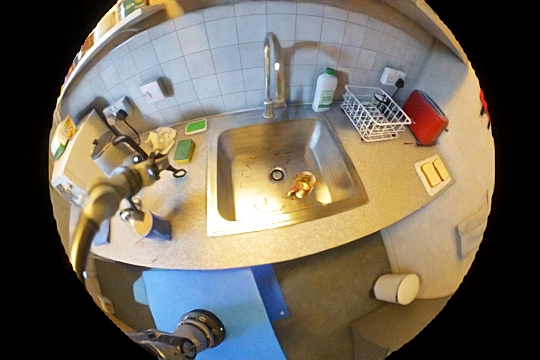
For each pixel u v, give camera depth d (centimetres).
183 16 29.3
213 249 37.1
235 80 54.5
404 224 88.9
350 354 51.8
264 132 66.3
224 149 65.3
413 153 54.2
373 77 59.8
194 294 41.3
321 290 95.2
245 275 46.8
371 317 69.1
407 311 47.7
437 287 39.2
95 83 31.1
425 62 48.6
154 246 35.9
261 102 65.9
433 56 40.4
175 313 35.3
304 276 102.6
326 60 52.1
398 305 64.1
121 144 37.7
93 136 39.0
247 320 37.1
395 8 27.7
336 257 109.3
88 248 9.1
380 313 68.1
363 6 31.5
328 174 63.6
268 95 55.5
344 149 54.6
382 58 50.5
